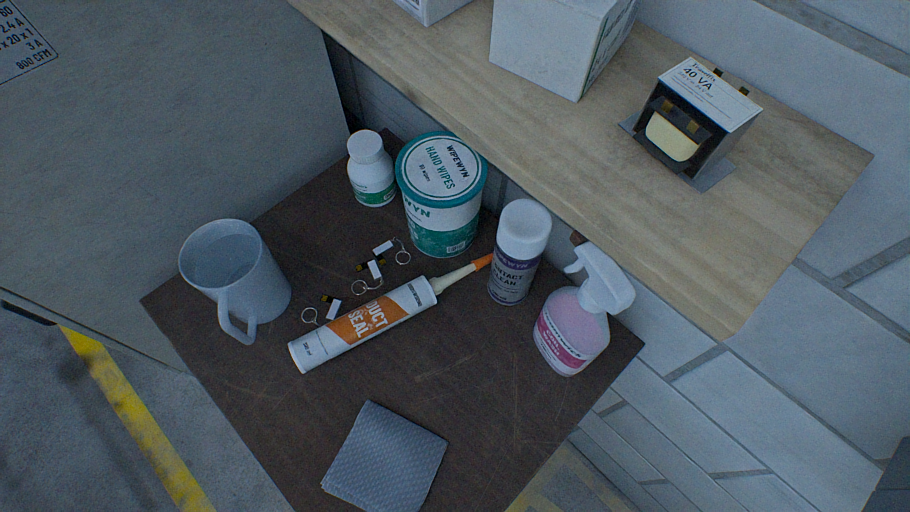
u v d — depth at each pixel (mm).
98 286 742
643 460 1143
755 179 348
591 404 677
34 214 602
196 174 736
